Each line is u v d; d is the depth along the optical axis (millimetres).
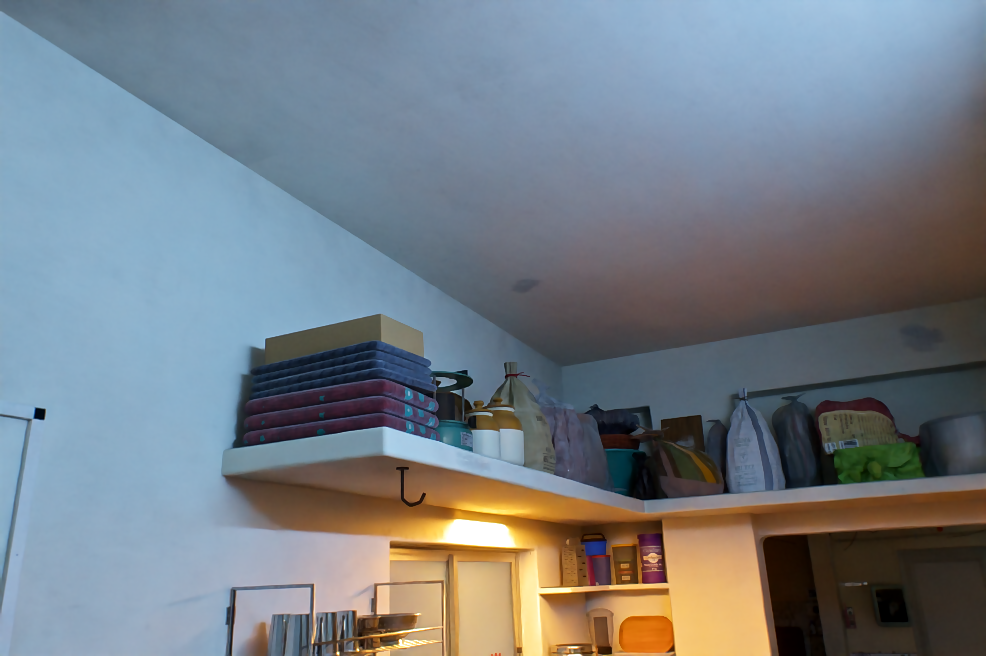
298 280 2227
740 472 3358
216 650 1724
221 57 1672
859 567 5970
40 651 1368
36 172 1526
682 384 3859
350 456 1670
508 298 3155
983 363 3327
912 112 1972
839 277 3065
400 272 2774
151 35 1598
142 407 1657
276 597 1923
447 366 2978
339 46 1652
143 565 1591
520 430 2405
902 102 1928
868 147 2129
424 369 1927
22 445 1404
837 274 3033
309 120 1908
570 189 2294
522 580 3438
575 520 3621
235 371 1931
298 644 1707
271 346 1932
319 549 2104
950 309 3401
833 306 3399
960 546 5714
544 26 1616
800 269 2969
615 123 1970
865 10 1605
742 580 3482
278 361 1911
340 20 1577
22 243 1473
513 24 1607
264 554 1911
